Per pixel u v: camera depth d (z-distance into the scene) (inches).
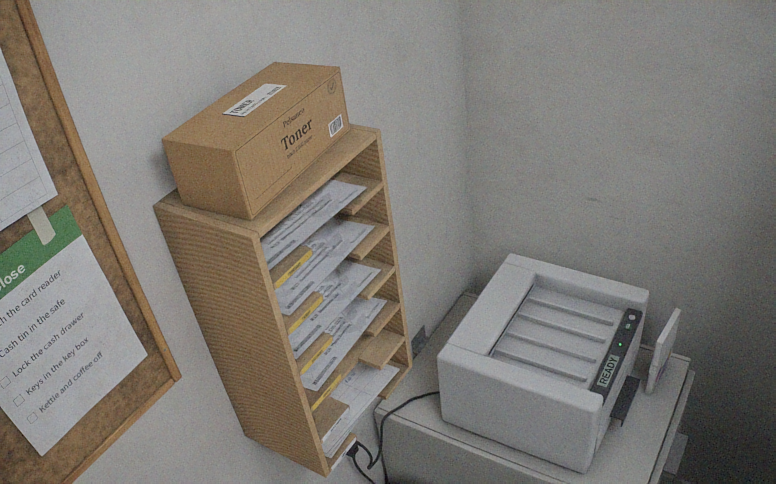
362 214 39.56
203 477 40.57
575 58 51.09
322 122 33.25
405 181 53.55
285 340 32.76
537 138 57.49
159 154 31.91
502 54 54.63
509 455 51.72
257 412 39.64
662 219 54.77
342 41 42.09
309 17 38.79
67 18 25.71
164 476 37.42
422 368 60.76
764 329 54.56
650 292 59.76
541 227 62.89
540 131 56.90
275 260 32.10
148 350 33.71
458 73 56.99
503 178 62.14
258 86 32.96
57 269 27.79
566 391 45.79
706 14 43.14
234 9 33.60
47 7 24.79
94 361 30.50
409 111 51.43
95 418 31.52
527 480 50.59
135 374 33.27
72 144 26.90
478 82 57.59
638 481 47.72
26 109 24.81
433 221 59.68
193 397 38.16
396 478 62.79
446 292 66.11
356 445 55.07
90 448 31.60
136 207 31.48
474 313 53.63
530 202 61.94
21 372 27.07
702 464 68.25
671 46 46.00
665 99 48.65
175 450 37.78
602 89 51.29
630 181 54.56
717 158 48.78
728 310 55.77
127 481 34.89
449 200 61.50
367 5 43.38
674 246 55.54
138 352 32.68
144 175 31.43
